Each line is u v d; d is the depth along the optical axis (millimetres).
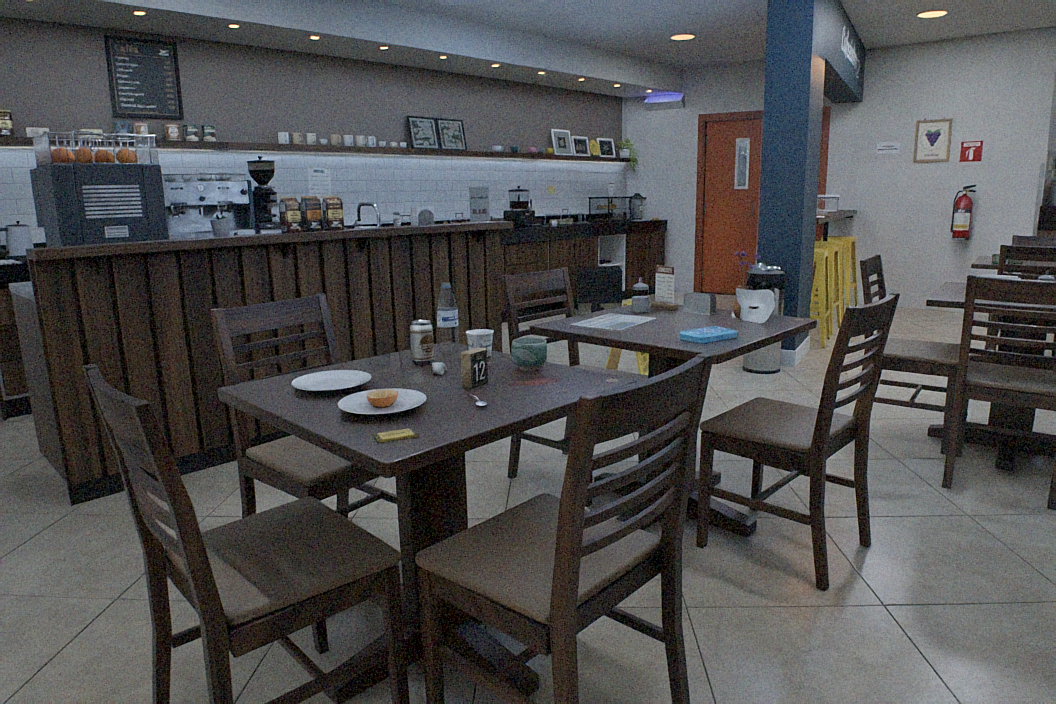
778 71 4620
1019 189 6540
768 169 4783
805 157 4646
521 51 6424
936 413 3854
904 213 7312
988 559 2298
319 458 2089
